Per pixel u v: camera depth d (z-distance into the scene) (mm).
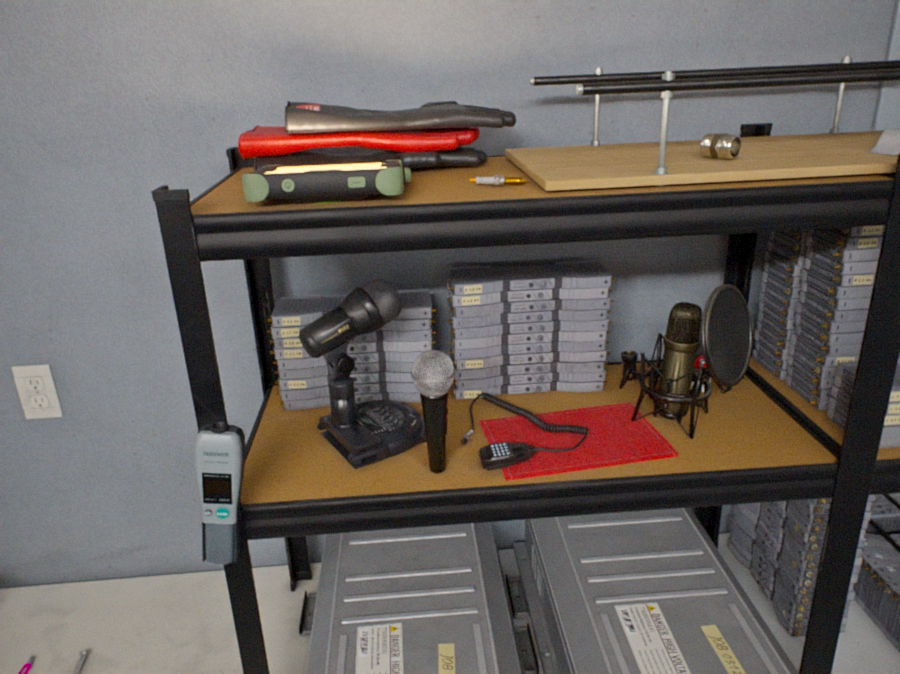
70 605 1482
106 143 1238
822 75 860
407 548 1317
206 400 903
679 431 1127
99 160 1247
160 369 1399
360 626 1142
